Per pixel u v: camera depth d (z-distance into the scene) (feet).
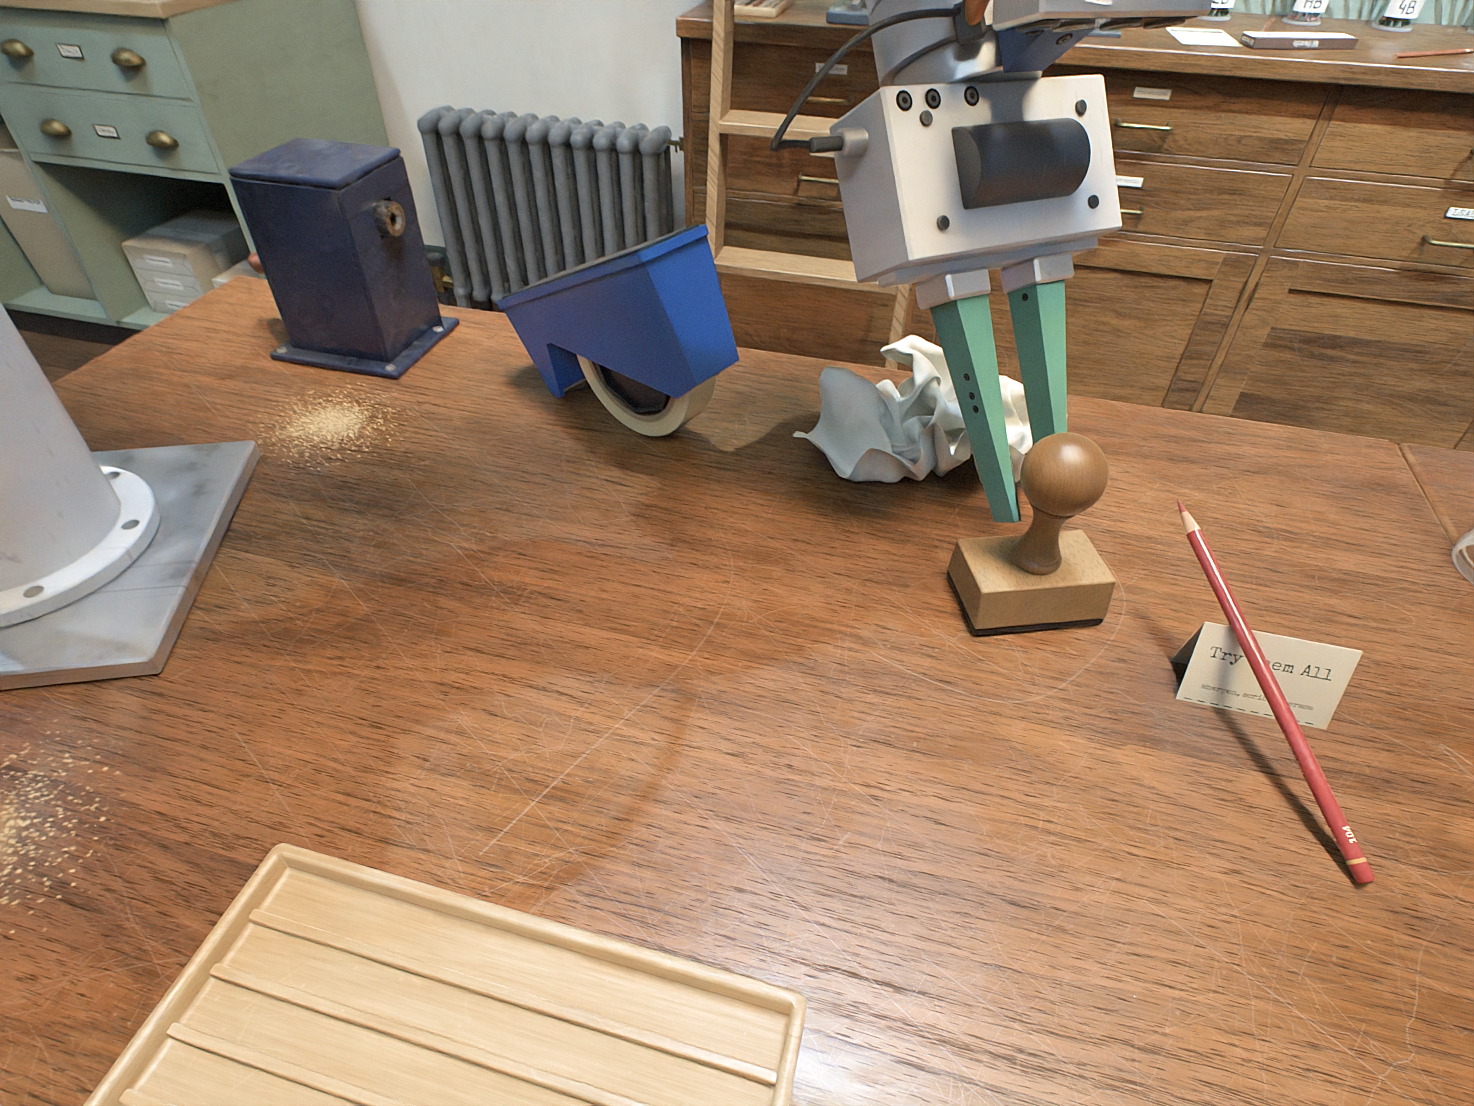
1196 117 5.051
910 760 1.216
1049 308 1.309
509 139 7.013
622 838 1.120
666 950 1.011
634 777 1.190
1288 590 1.489
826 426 1.762
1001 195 1.176
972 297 1.242
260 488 1.675
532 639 1.382
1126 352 6.094
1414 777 1.204
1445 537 1.606
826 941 1.021
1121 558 1.547
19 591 1.347
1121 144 5.245
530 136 6.949
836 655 1.364
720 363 1.624
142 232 7.762
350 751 1.217
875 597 1.464
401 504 1.642
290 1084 0.888
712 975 0.940
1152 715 1.281
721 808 1.155
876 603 1.453
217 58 6.058
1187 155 5.191
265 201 1.808
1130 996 0.978
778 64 5.469
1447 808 1.167
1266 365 5.891
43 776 1.180
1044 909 1.054
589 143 6.959
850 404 1.688
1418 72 4.566
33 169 6.781
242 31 6.218
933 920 1.042
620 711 1.275
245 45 6.265
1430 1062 0.930
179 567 1.441
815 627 1.410
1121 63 4.892
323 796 1.162
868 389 1.681
